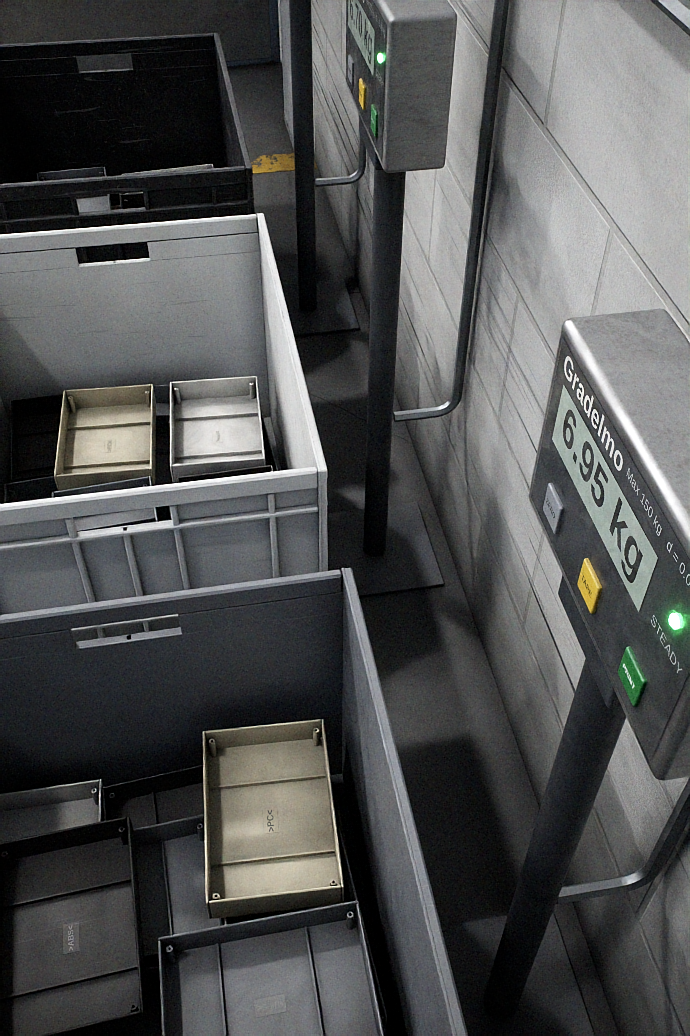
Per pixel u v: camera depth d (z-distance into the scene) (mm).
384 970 1100
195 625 1032
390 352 1378
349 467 1851
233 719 1170
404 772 1405
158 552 1186
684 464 518
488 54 1187
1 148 2021
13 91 2050
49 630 995
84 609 985
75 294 1568
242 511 1162
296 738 1153
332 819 1065
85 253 1696
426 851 1324
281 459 1680
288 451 1512
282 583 1011
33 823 1169
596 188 930
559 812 813
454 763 1416
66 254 1517
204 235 1535
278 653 1093
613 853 1108
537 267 1110
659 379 568
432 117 1040
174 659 1067
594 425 581
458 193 1382
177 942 973
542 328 1118
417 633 1579
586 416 592
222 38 3058
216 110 2151
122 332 1633
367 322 2178
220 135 2191
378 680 927
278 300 1369
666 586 514
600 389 568
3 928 1005
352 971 976
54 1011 950
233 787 1112
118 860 1054
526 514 1259
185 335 1660
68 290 1561
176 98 2117
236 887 1034
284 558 1235
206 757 1114
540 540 1217
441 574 1666
